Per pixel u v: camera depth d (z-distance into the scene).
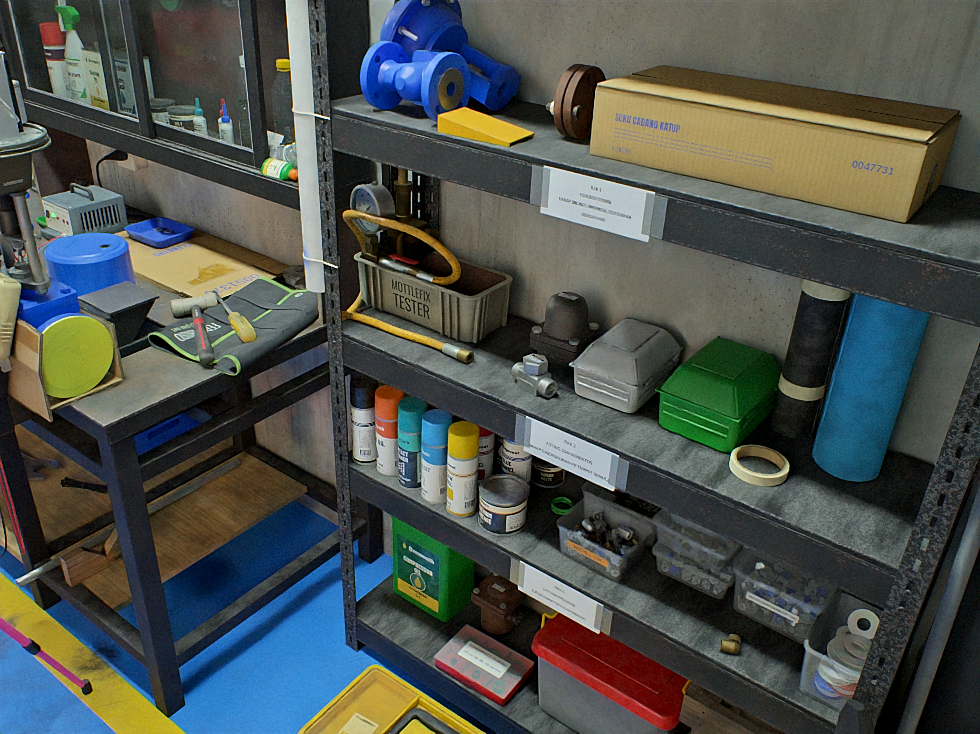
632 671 1.775
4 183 1.501
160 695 2.003
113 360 1.741
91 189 2.444
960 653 1.356
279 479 2.589
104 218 2.387
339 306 1.746
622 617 1.590
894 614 1.244
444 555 2.057
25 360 1.582
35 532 2.206
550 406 1.557
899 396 1.318
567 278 1.773
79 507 2.441
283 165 1.914
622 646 1.832
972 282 1.020
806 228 1.115
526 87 1.662
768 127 1.169
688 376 1.447
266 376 2.588
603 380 1.537
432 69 1.409
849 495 1.360
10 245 1.648
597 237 1.692
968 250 1.041
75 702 2.062
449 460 1.743
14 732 1.986
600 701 1.797
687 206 1.204
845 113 1.173
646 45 1.485
